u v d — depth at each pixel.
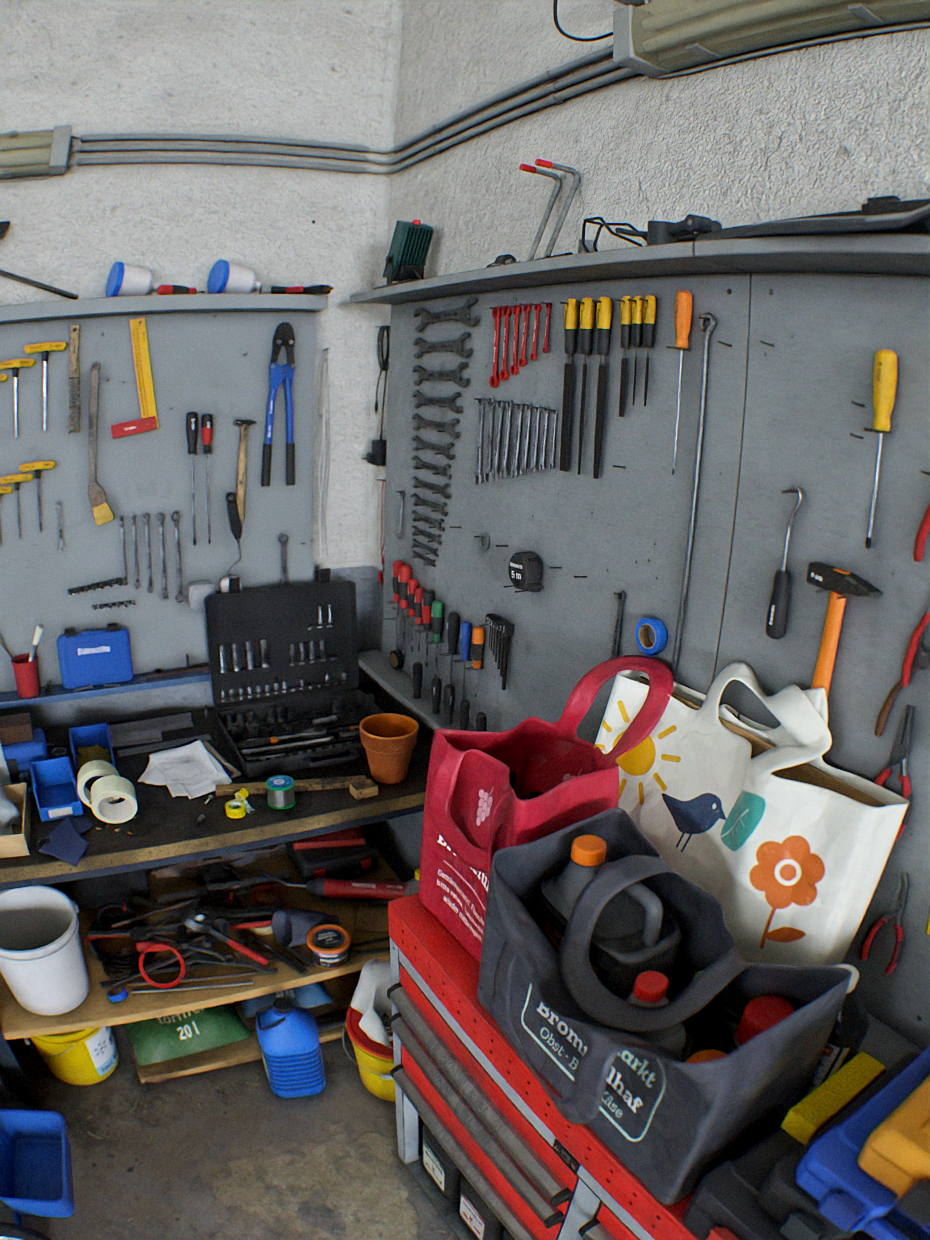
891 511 0.855
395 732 1.897
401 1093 1.458
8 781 1.645
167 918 1.912
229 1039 1.818
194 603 2.009
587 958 0.862
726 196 1.023
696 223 0.952
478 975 1.139
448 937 1.228
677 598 1.217
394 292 1.690
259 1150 1.557
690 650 1.204
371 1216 1.392
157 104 1.602
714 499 1.120
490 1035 1.035
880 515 0.870
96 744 1.860
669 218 1.137
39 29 1.341
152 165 1.663
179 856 1.578
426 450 1.900
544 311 1.416
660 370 1.178
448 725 1.844
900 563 0.853
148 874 2.235
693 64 0.982
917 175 0.735
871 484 0.875
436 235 1.798
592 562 1.396
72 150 1.538
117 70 1.507
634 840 1.055
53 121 1.479
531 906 1.054
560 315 1.376
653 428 1.213
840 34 0.750
